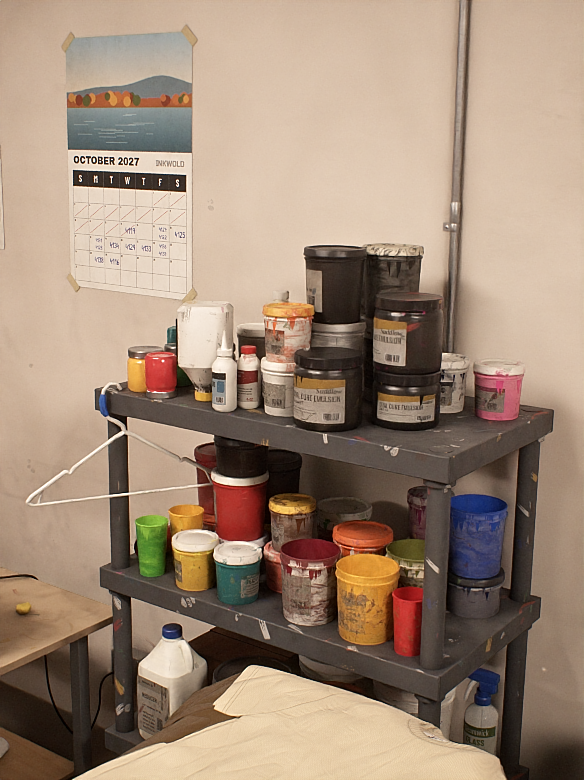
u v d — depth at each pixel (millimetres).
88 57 2675
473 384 2202
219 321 2011
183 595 2125
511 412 1962
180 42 2497
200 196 2541
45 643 2318
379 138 2234
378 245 2101
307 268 1997
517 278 2107
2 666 2213
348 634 1926
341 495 2445
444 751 1612
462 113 2103
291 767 1597
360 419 1900
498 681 2106
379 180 2251
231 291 2534
